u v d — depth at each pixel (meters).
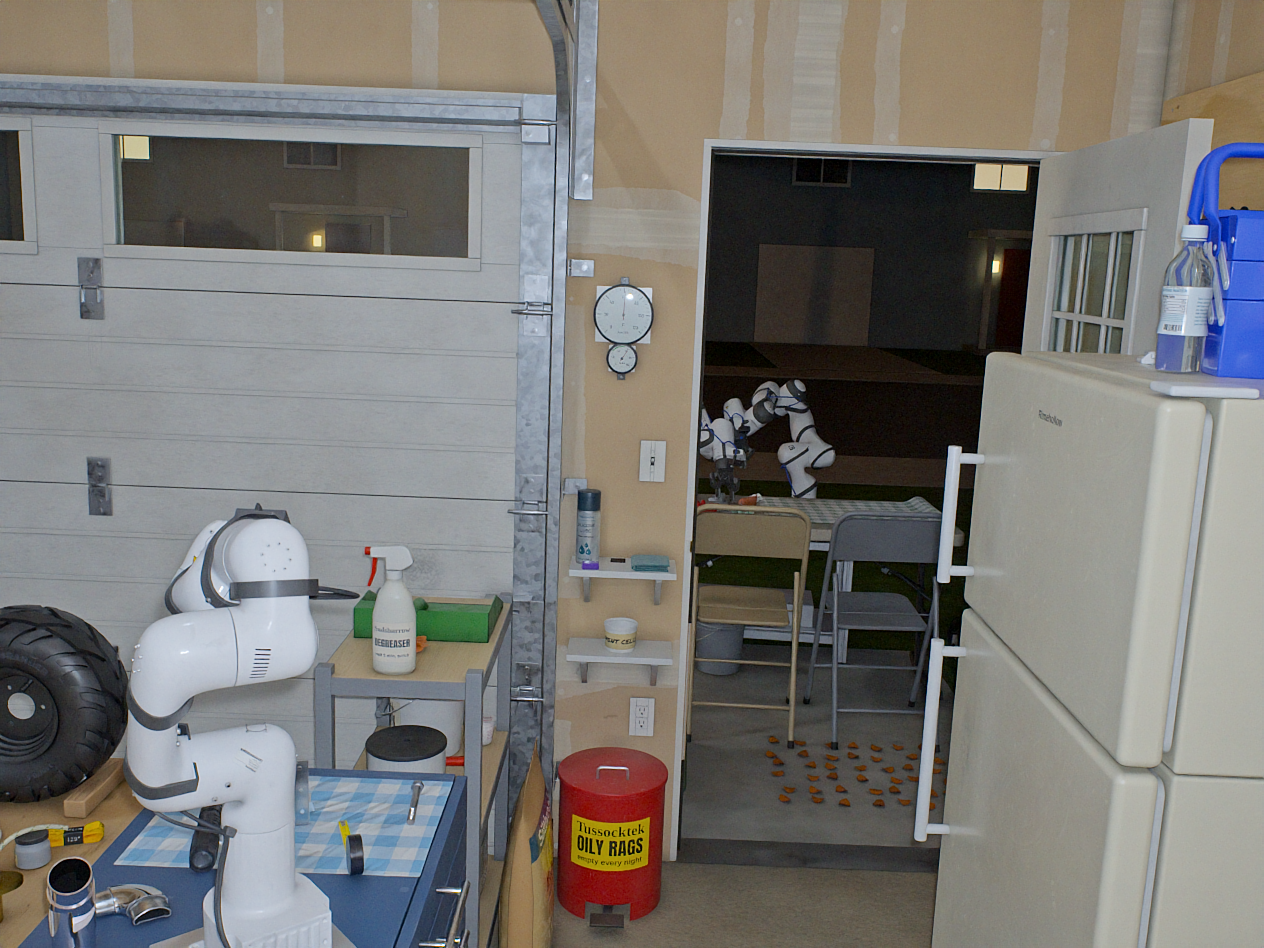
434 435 3.153
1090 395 1.533
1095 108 3.027
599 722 3.348
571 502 3.233
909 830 3.663
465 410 3.139
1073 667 1.554
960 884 2.028
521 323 3.093
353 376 3.127
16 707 3.308
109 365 3.130
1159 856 1.431
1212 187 1.627
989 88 3.021
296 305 3.095
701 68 3.022
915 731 4.448
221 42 3.026
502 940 2.741
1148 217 2.319
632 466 3.212
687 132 3.051
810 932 3.086
